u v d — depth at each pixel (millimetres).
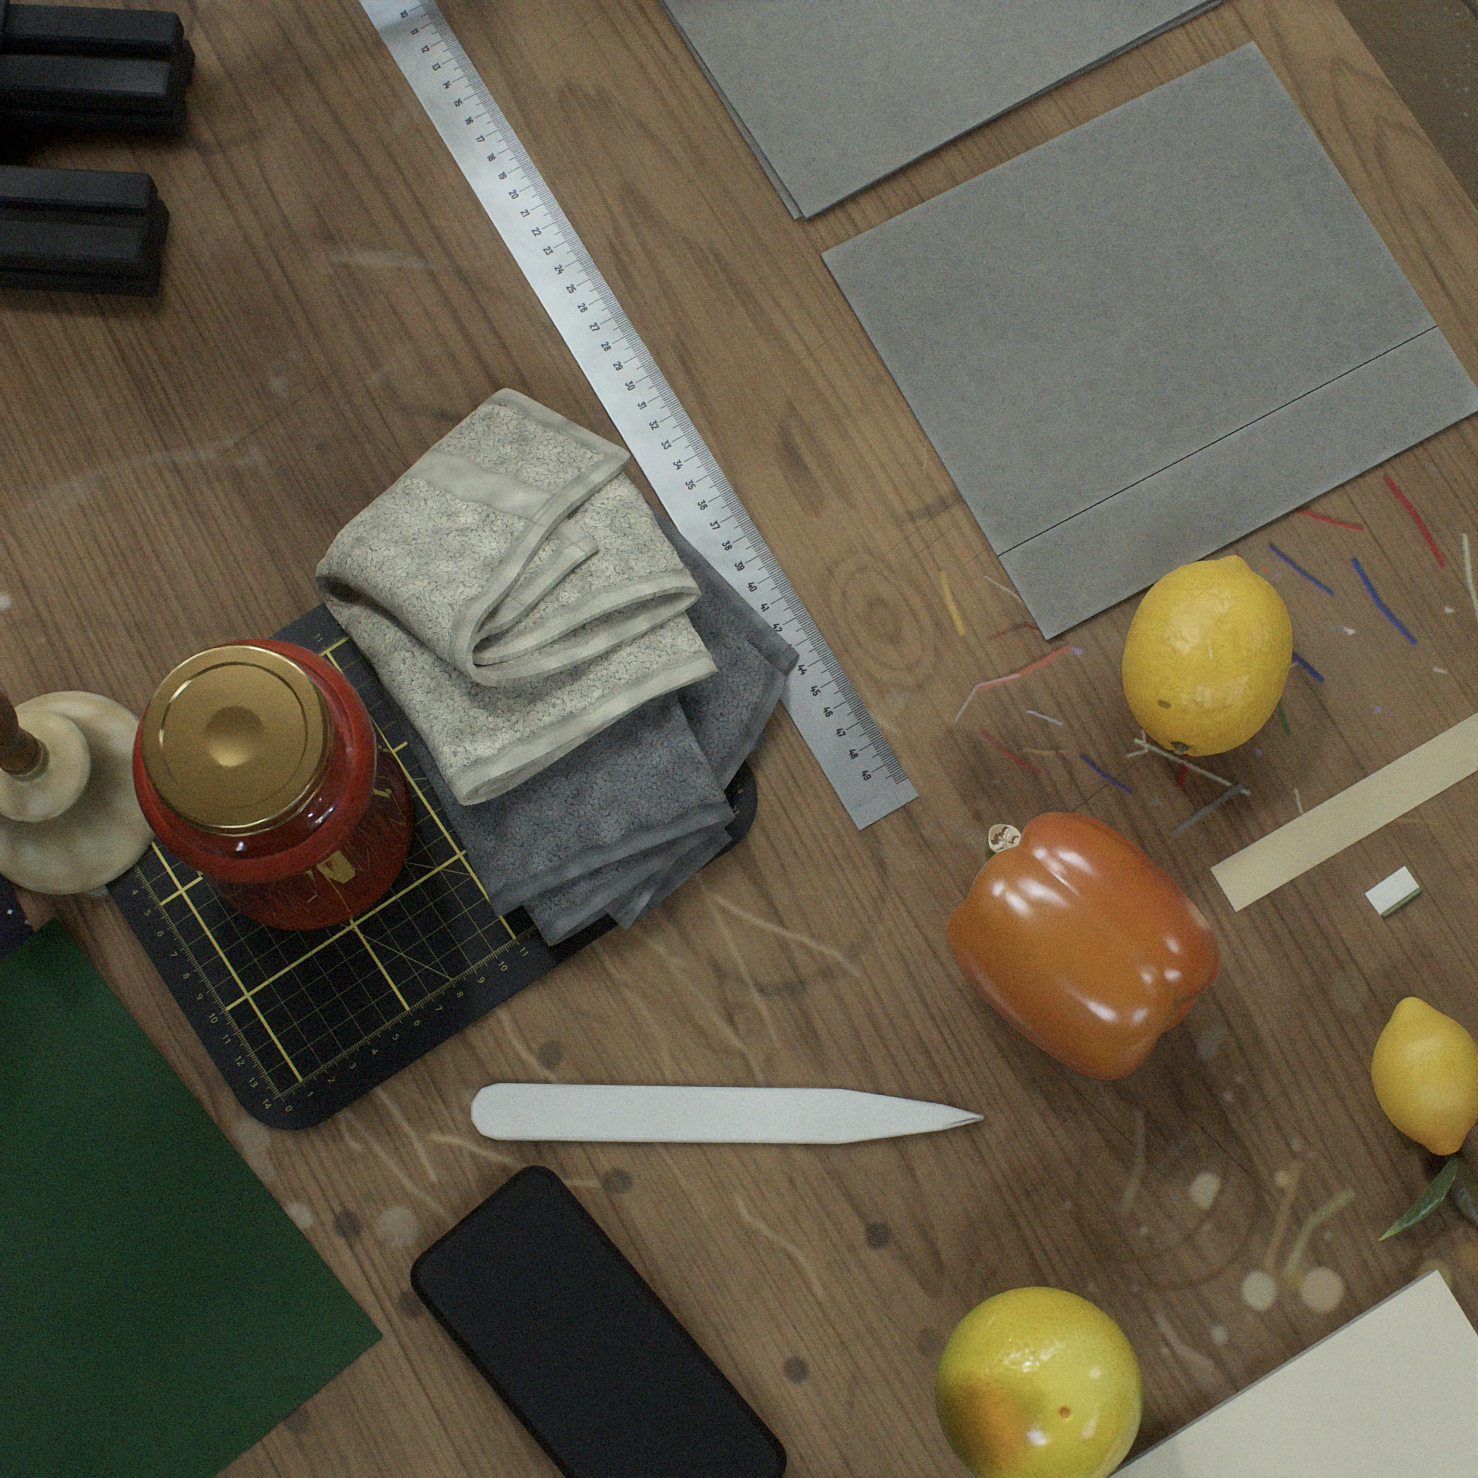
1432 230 1086
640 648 994
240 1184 991
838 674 1039
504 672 974
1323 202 1086
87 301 1077
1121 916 935
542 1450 971
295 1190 993
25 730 947
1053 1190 994
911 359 1069
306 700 868
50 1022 1003
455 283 1079
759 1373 978
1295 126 1094
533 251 1081
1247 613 981
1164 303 1075
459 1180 995
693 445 1061
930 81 1095
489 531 999
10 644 1043
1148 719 995
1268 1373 977
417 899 1016
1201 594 985
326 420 1065
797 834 1026
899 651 1043
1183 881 1022
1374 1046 1007
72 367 1070
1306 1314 983
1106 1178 995
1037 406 1064
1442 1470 958
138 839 1013
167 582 1049
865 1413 975
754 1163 996
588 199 1088
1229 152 1091
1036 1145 998
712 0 1104
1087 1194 994
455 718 981
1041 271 1078
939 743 1034
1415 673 1041
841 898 1020
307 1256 986
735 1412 957
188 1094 998
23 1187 989
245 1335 979
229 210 1086
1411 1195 994
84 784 973
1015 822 1027
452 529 1003
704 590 1041
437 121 1095
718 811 994
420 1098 1002
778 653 1037
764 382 1069
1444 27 2074
